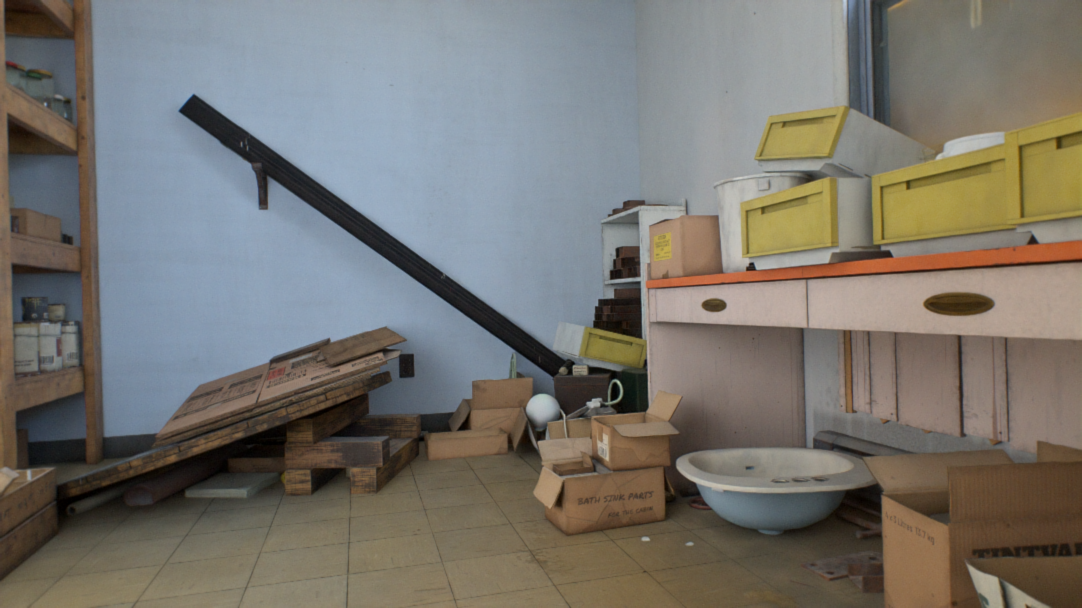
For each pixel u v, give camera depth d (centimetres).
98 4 303.1
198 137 313.6
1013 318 99.7
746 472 200.1
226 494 234.6
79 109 291.3
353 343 288.4
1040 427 155.2
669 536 183.5
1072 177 89.2
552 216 359.2
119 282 304.6
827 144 172.3
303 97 326.1
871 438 209.6
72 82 300.2
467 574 161.6
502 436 289.9
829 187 130.5
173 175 310.7
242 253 318.4
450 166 344.8
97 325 297.6
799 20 237.4
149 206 308.0
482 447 287.5
